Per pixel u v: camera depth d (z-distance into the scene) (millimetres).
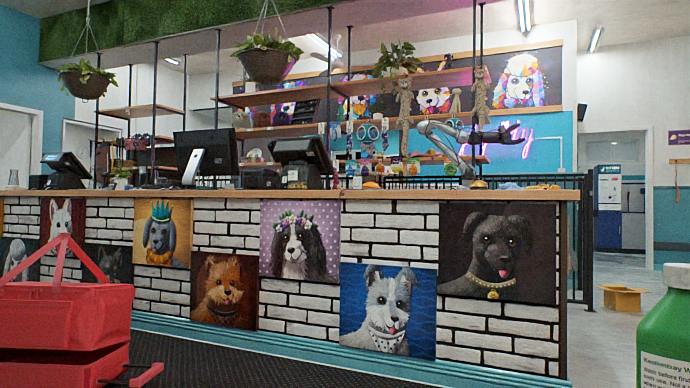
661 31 6057
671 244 6189
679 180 6179
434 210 2116
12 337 1790
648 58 6379
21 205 3530
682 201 6156
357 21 4436
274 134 4691
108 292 1911
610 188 8788
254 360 2360
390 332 2165
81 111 6530
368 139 3835
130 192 2950
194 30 4762
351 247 2295
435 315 2075
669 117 6251
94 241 3140
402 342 2138
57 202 3293
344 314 2273
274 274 2461
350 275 2265
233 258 2585
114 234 3055
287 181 2622
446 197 2059
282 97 4597
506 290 1946
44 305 1805
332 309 2335
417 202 2153
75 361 2032
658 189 6278
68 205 3238
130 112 5486
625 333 3007
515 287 1931
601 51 6634
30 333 1787
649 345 345
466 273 2021
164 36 4949
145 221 2899
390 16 4307
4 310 1815
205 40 5018
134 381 1815
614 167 8760
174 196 2781
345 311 2271
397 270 2160
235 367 2254
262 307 2517
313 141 2574
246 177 2744
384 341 2177
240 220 2602
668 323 338
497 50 6096
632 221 8614
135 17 5192
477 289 1998
